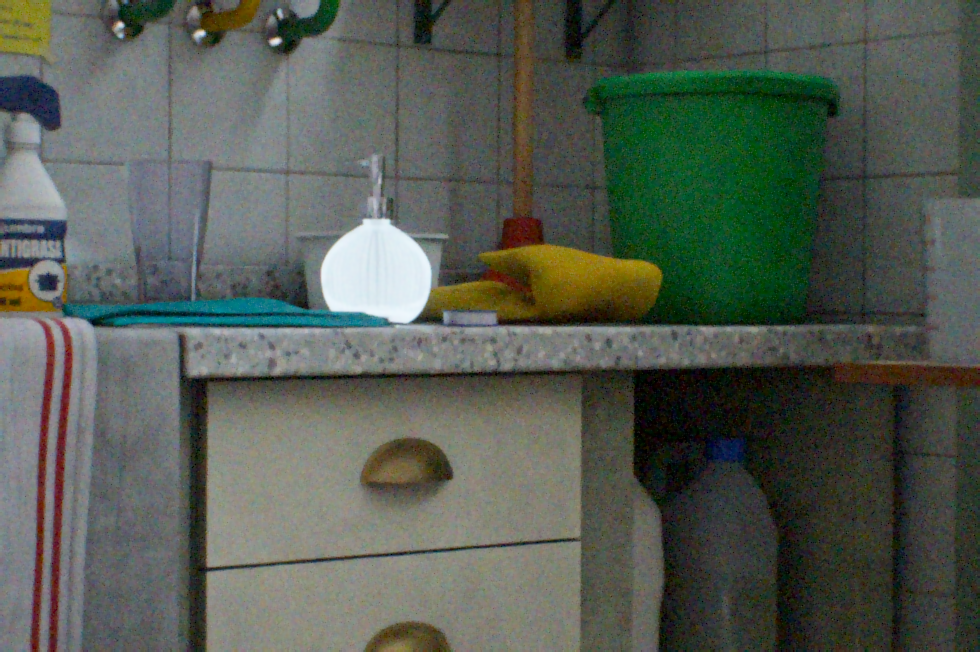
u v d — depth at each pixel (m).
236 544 1.969
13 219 2.199
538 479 2.184
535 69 2.796
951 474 2.500
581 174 2.845
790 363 2.331
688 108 2.407
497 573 2.154
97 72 2.414
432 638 2.083
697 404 2.682
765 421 2.599
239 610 1.972
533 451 2.180
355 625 2.050
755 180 2.414
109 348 1.832
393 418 2.074
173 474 1.872
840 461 2.513
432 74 2.696
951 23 2.500
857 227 2.602
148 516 1.857
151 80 2.456
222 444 1.959
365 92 2.634
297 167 2.576
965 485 2.486
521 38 2.642
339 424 2.037
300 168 2.579
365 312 2.064
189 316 2.001
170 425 1.869
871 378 2.129
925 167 2.527
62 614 1.807
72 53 2.395
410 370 2.025
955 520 2.496
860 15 2.599
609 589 2.265
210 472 1.952
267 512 1.989
